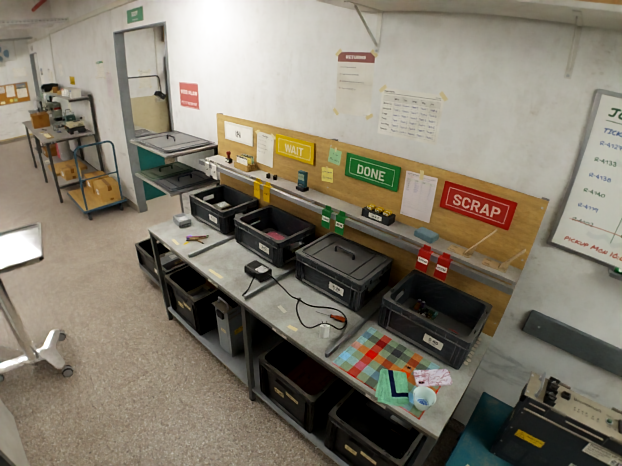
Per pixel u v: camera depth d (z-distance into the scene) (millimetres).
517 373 1473
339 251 1714
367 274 1539
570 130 1044
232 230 2167
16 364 1879
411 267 1626
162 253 3079
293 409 1735
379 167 1553
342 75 1592
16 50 6704
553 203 1163
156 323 2512
